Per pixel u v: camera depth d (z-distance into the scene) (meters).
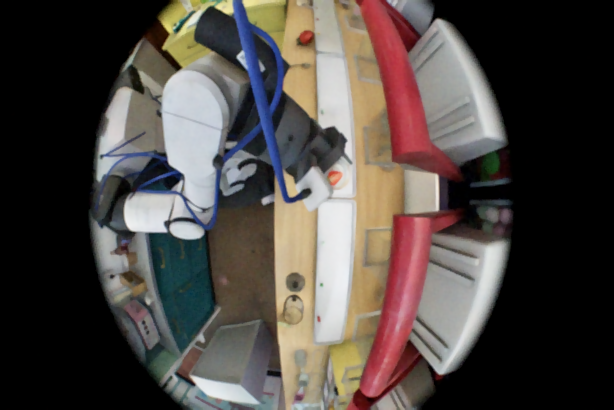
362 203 0.446
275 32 0.647
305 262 0.446
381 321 0.053
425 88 0.064
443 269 0.055
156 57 0.611
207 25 0.052
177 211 0.202
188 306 0.842
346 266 0.442
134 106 0.167
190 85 0.061
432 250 0.067
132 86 0.160
